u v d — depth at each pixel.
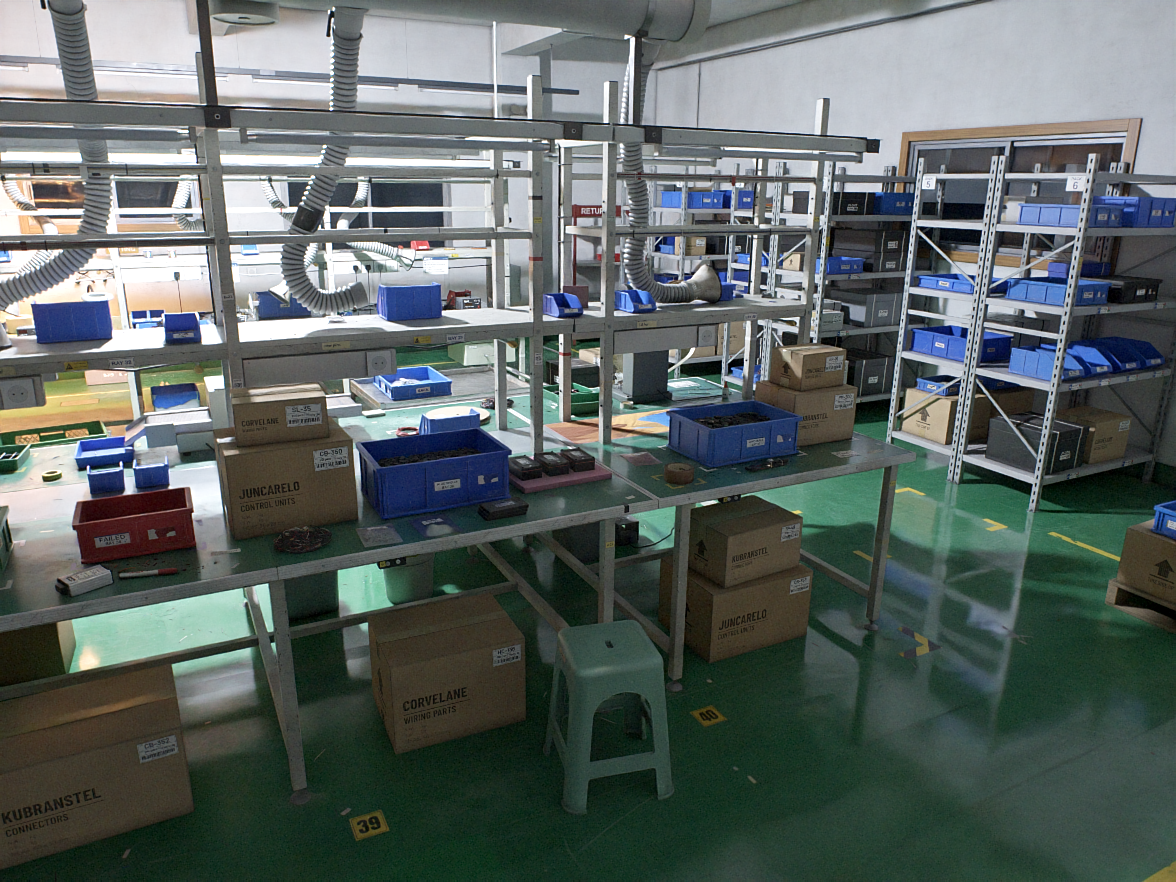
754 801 2.529
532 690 3.084
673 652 3.047
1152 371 5.065
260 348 2.654
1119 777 2.635
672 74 9.608
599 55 9.502
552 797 2.538
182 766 2.399
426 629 2.851
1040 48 5.692
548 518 2.584
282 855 2.298
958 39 6.252
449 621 2.907
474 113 9.033
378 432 3.471
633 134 2.745
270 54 7.989
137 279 5.572
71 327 2.588
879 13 6.767
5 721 2.371
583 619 3.599
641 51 2.799
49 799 2.238
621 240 8.720
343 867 2.261
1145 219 4.714
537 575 4.004
